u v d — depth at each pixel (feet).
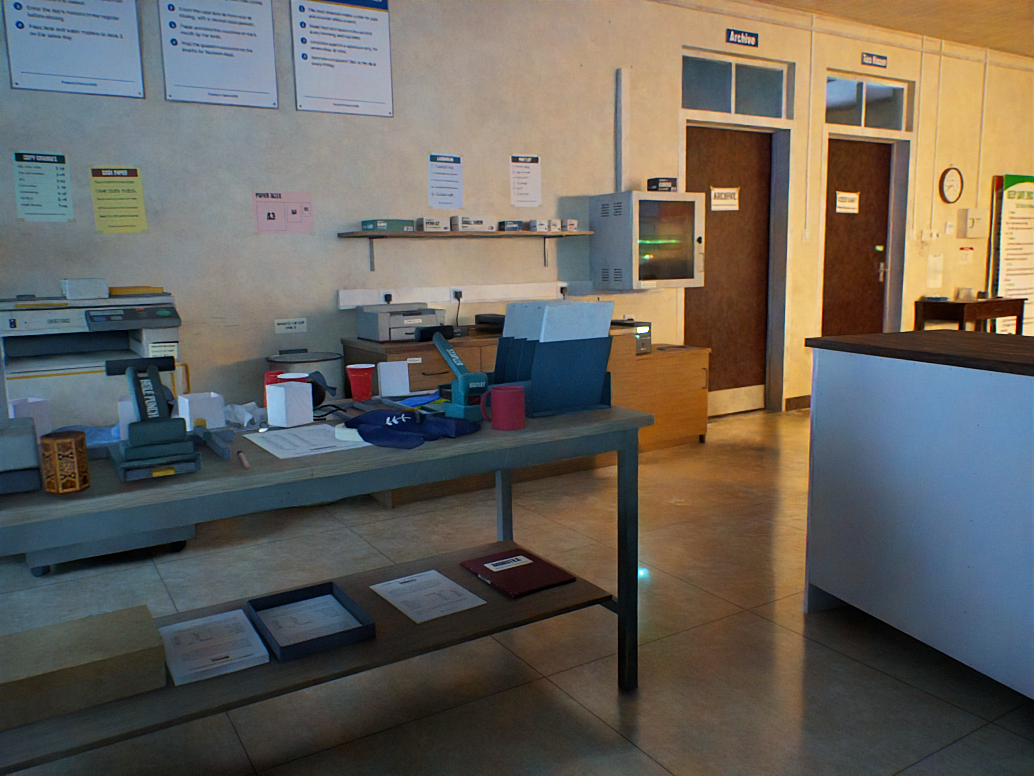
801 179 19.523
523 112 15.404
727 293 19.429
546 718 6.877
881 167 21.801
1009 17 19.871
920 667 7.588
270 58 12.908
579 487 13.840
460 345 13.012
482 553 8.441
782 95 19.188
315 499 5.585
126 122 12.001
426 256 14.733
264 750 6.509
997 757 6.215
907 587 7.465
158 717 5.485
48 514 4.644
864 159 21.405
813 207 19.858
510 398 6.330
